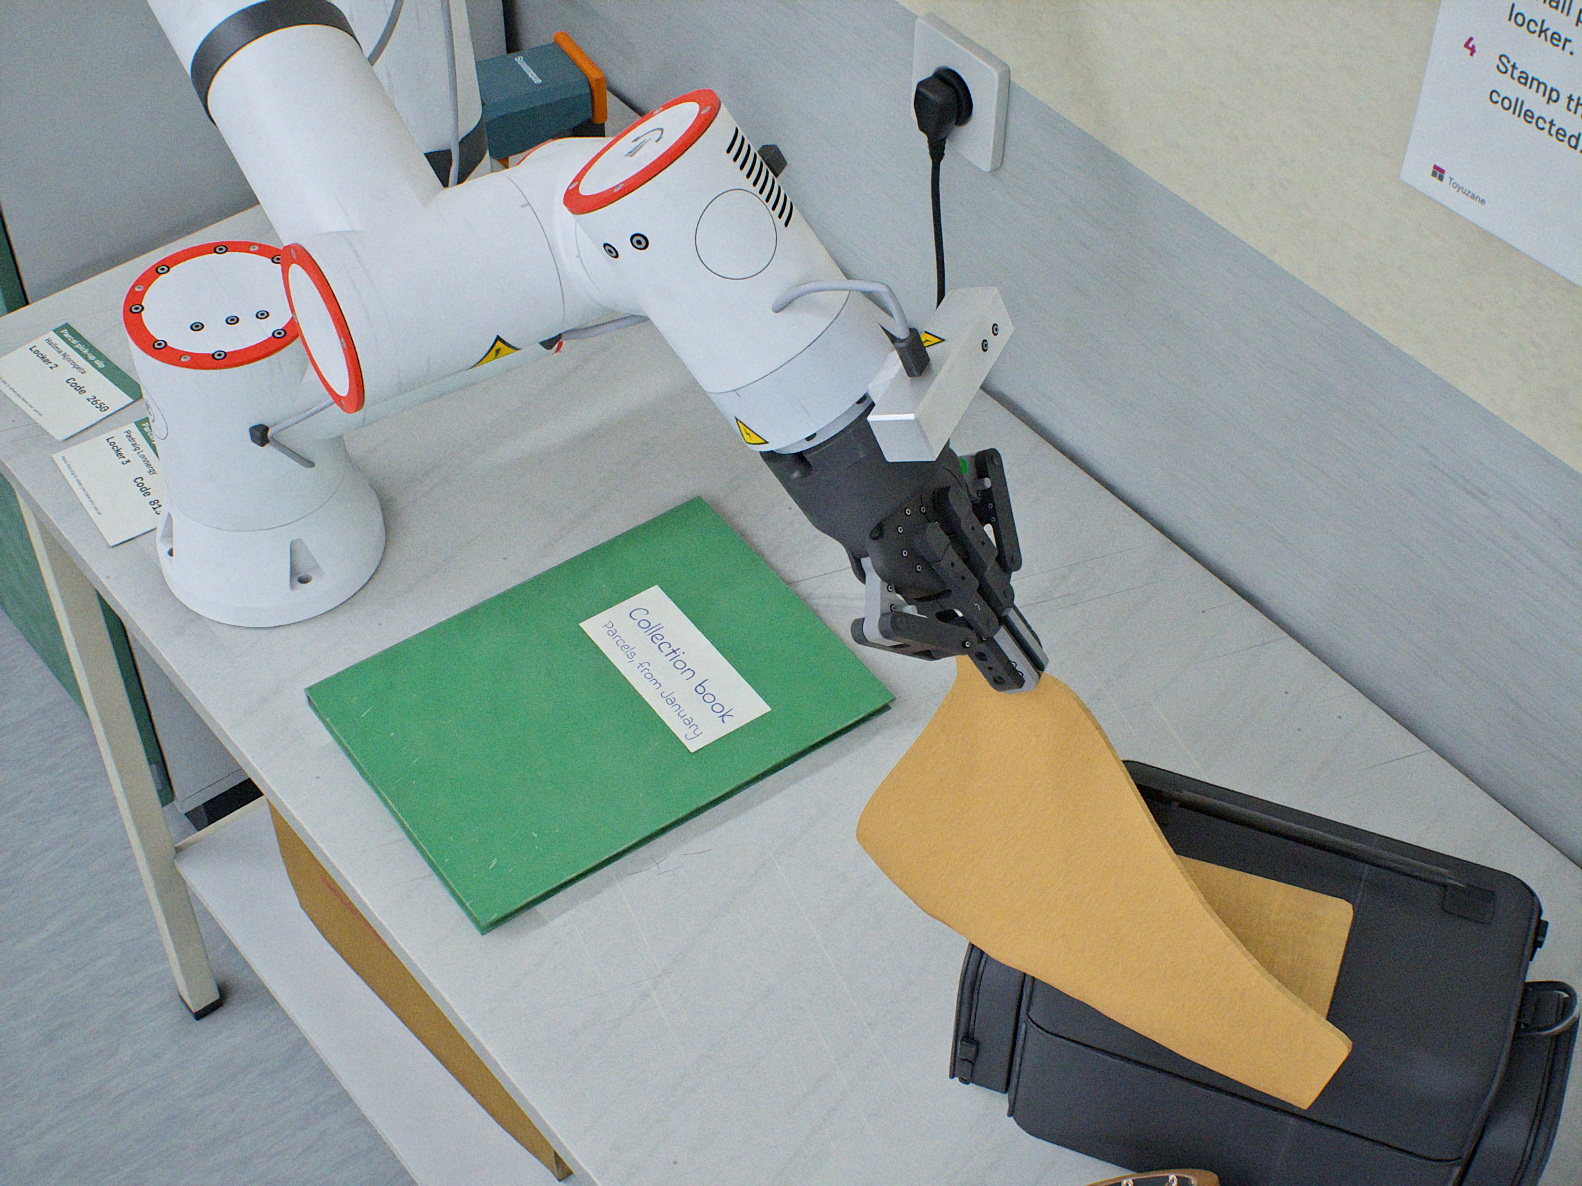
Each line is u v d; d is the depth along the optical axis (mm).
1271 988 1021
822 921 1392
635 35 1899
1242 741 1487
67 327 1738
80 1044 2313
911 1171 1282
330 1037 2033
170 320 1422
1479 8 1195
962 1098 1313
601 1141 1292
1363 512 1455
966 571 1083
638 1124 1300
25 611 2428
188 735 2311
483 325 1049
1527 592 1371
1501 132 1222
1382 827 1442
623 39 1918
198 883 2141
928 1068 1325
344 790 1454
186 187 1914
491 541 1598
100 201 1869
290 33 1076
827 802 1451
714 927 1388
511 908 1376
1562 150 1195
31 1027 2325
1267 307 1437
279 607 1530
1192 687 1516
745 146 990
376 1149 2239
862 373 1019
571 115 1683
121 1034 2321
